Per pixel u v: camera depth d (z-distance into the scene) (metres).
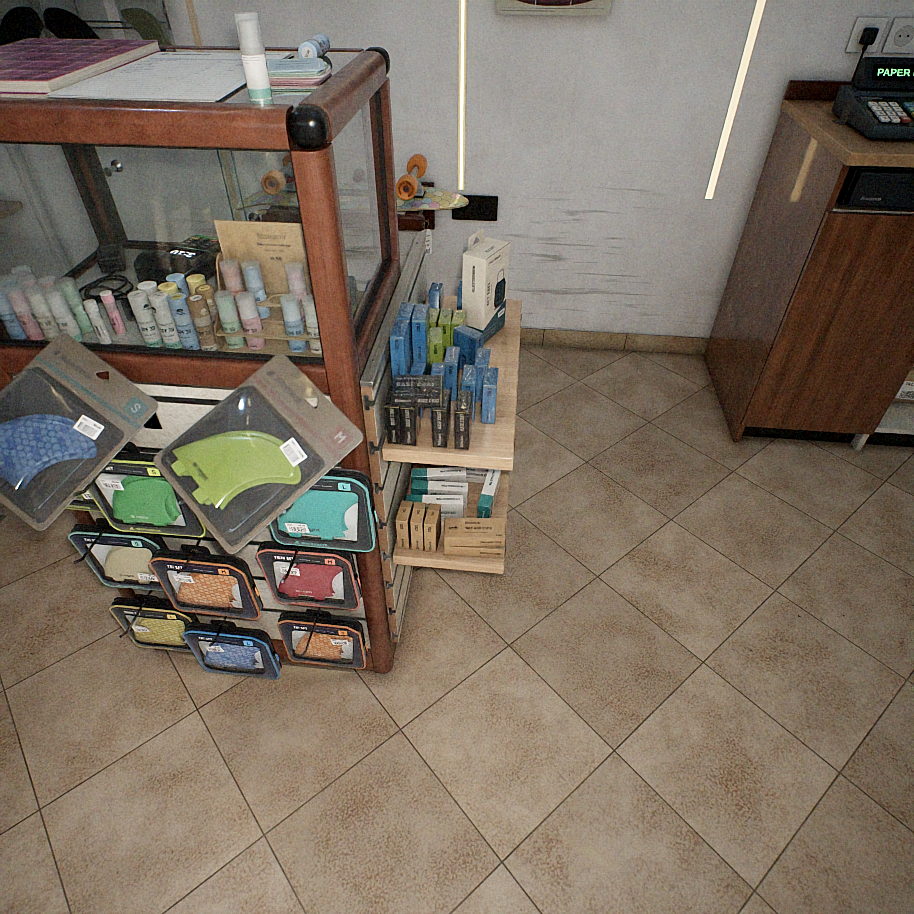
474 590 1.653
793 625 1.571
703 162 2.052
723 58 1.859
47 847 1.205
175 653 1.517
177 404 0.987
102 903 1.137
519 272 2.377
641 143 2.036
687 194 2.124
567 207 2.197
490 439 1.065
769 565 1.713
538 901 1.137
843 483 1.954
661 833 1.220
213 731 1.373
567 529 1.814
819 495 1.915
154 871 1.174
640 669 1.482
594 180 2.127
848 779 1.294
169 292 0.916
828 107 1.805
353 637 1.259
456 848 1.202
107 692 1.442
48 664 1.496
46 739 1.361
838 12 1.758
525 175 2.142
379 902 1.137
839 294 1.709
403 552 1.238
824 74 1.858
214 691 1.443
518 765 1.317
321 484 0.919
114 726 1.382
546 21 1.848
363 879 1.164
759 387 1.932
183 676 1.471
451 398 1.144
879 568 1.704
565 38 1.870
